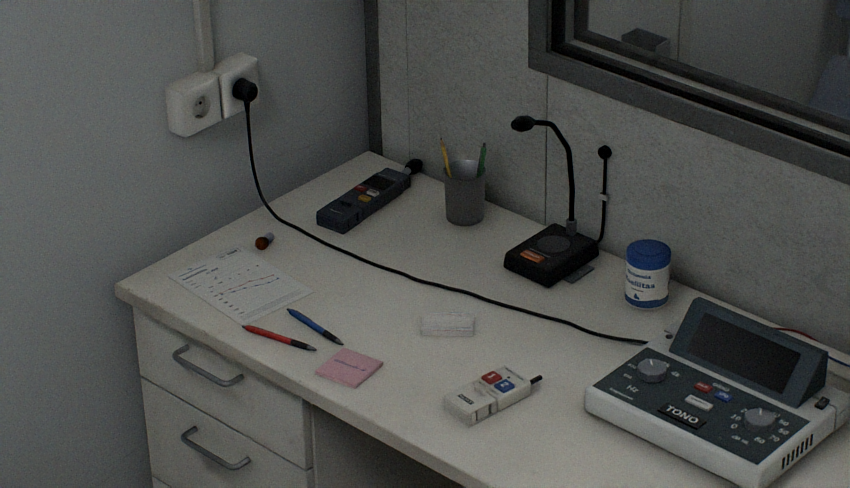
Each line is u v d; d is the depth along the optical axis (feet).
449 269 10.648
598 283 10.497
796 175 9.711
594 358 9.888
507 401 9.512
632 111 10.298
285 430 10.147
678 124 10.113
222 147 11.157
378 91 11.633
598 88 10.364
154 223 10.948
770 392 9.282
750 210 10.010
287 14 11.190
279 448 10.255
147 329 10.688
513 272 10.609
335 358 9.894
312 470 10.207
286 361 9.915
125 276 10.917
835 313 9.895
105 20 10.160
